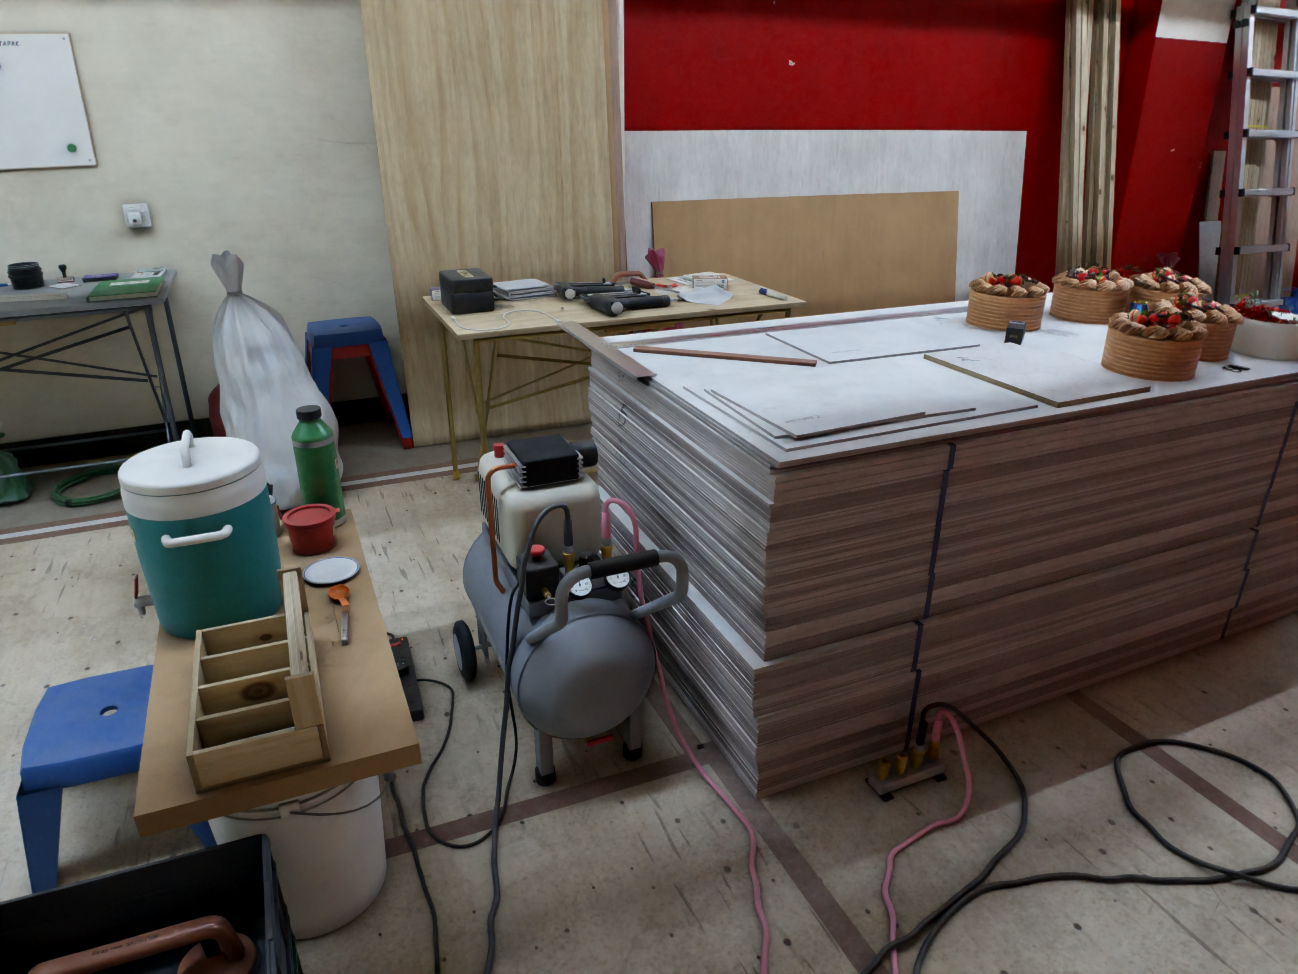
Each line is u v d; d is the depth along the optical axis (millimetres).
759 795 1760
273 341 2866
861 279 4510
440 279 2828
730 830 1685
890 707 1794
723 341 2179
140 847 1629
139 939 1140
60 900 1151
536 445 1794
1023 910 1507
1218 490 2000
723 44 3868
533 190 3478
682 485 1785
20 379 3266
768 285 4303
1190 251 5617
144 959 1221
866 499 1543
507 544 1771
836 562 1584
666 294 3025
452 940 1455
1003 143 4664
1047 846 1640
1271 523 2163
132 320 3348
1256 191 4920
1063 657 1982
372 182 3510
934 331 2263
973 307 2340
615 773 1831
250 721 1292
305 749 1253
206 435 3617
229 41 3129
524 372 3675
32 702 2028
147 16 3000
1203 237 5468
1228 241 5016
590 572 1394
